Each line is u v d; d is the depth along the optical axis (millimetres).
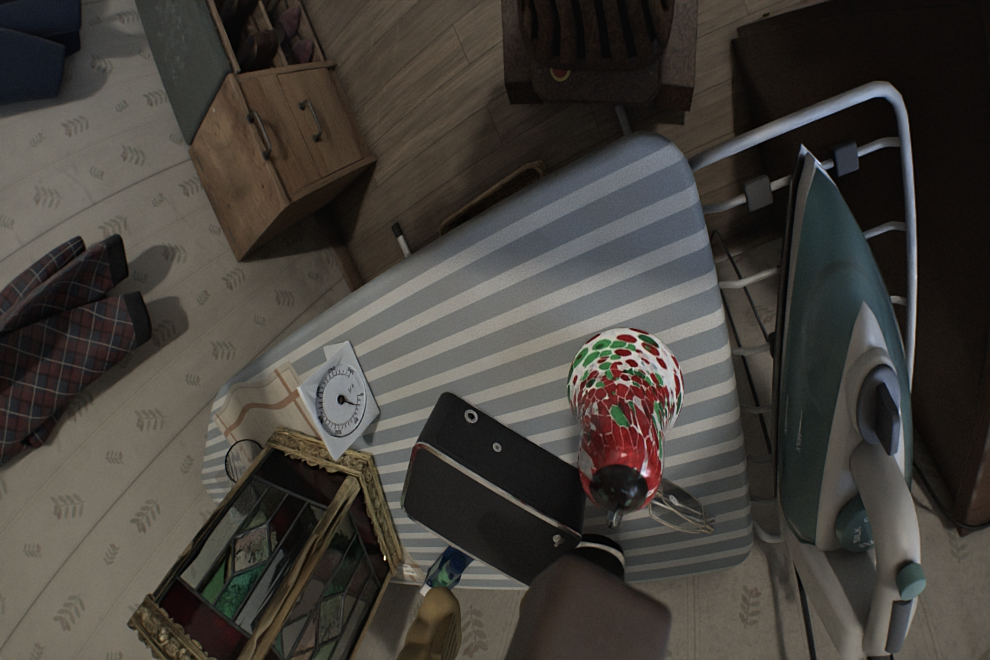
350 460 417
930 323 282
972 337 208
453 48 1006
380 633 604
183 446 785
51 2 428
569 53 722
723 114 857
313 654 321
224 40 748
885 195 331
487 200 1165
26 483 434
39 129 520
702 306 240
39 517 444
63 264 536
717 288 235
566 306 274
